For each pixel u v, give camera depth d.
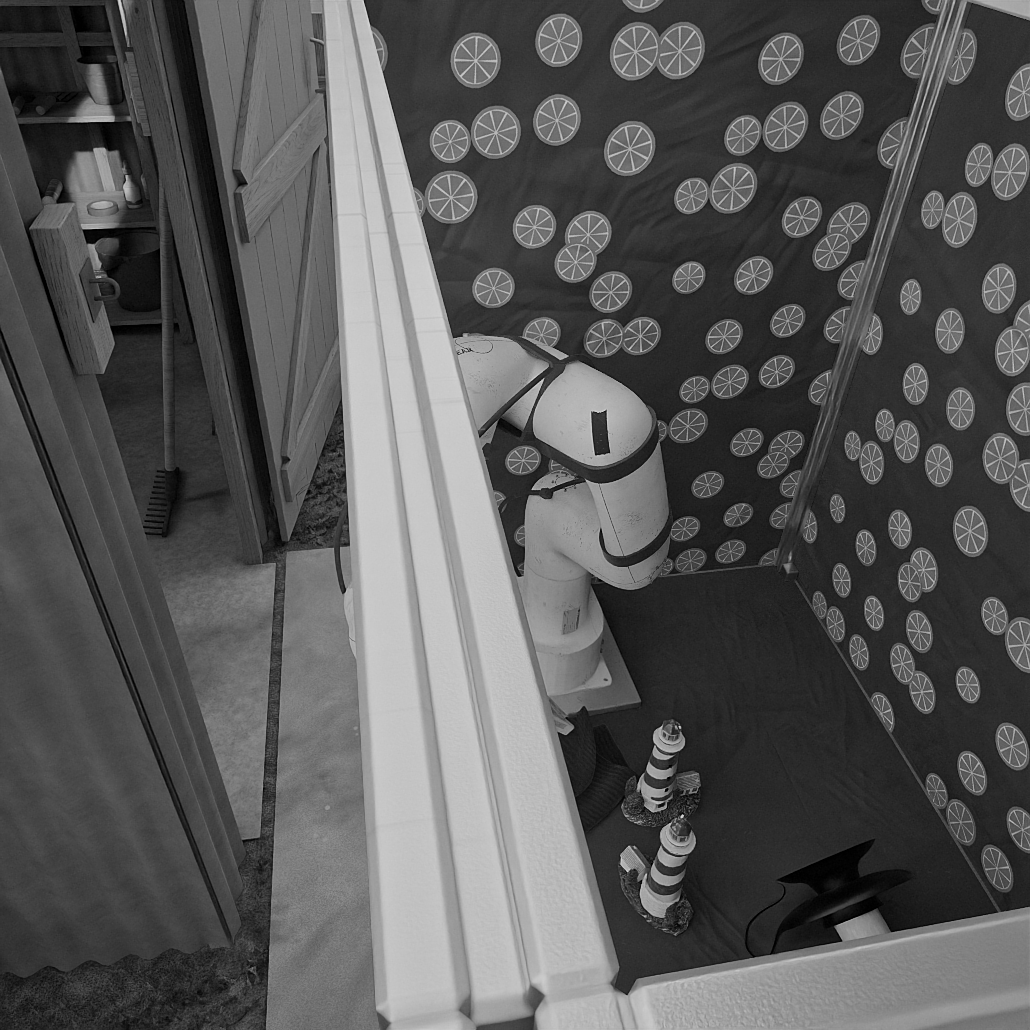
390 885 0.075
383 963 0.070
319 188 2.680
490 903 0.078
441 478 0.121
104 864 1.440
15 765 1.264
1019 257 0.779
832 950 0.072
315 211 2.646
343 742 2.097
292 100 2.406
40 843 1.374
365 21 0.371
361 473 0.120
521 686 0.092
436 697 0.096
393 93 0.787
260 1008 1.631
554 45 0.785
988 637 0.864
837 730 1.050
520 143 0.835
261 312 2.229
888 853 0.926
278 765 2.041
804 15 0.806
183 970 1.680
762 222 0.932
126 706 1.210
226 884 1.615
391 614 0.100
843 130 0.883
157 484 2.852
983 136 0.809
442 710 0.095
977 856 0.909
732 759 1.014
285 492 2.530
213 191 2.164
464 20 0.760
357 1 0.408
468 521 0.113
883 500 1.023
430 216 0.865
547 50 0.787
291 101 2.397
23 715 1.183
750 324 1.011
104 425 1.129
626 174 0.873
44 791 1.312
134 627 1.177
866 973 0.070
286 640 2.346
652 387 1.044
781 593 1.233
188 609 2.418
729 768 1.004
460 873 0.080
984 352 0.834
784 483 1.183
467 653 0.098
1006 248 0.793
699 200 0.904
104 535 1.125
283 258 2.400
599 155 0.856
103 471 1.097
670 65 0.814
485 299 0.932
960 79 0.831
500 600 0.102
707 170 0.885
